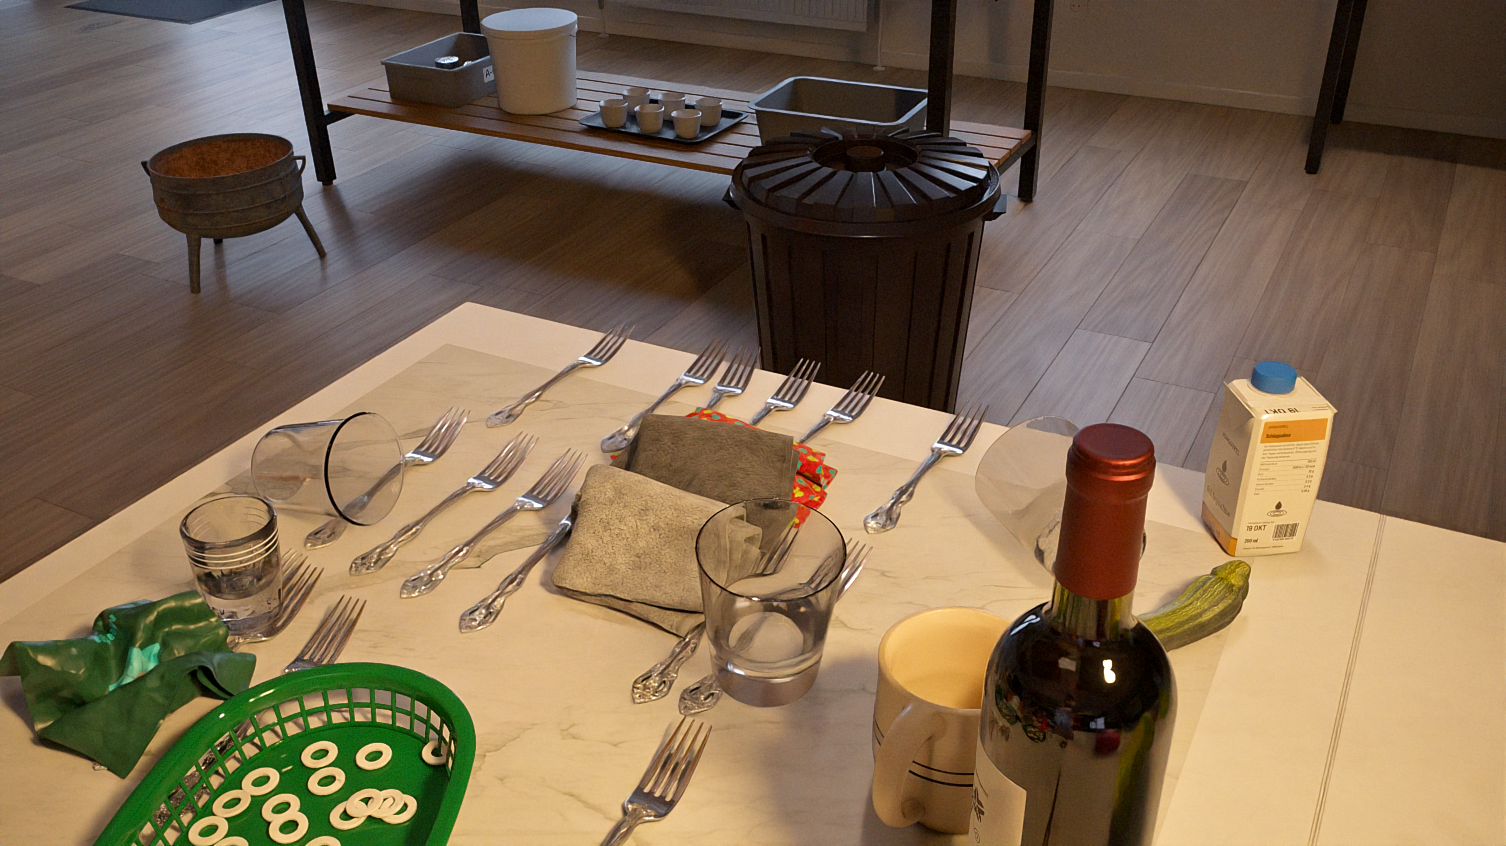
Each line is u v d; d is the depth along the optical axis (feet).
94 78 17.627
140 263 12.128
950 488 3.229
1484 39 13.947
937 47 9.912
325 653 2.726
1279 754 2.438
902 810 2.173
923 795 2.203
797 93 12.482
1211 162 13.836
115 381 10.135
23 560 8.125
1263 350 10.160
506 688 2.638
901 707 2.159
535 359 3.875
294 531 3.131
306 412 3.631
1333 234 12.099
